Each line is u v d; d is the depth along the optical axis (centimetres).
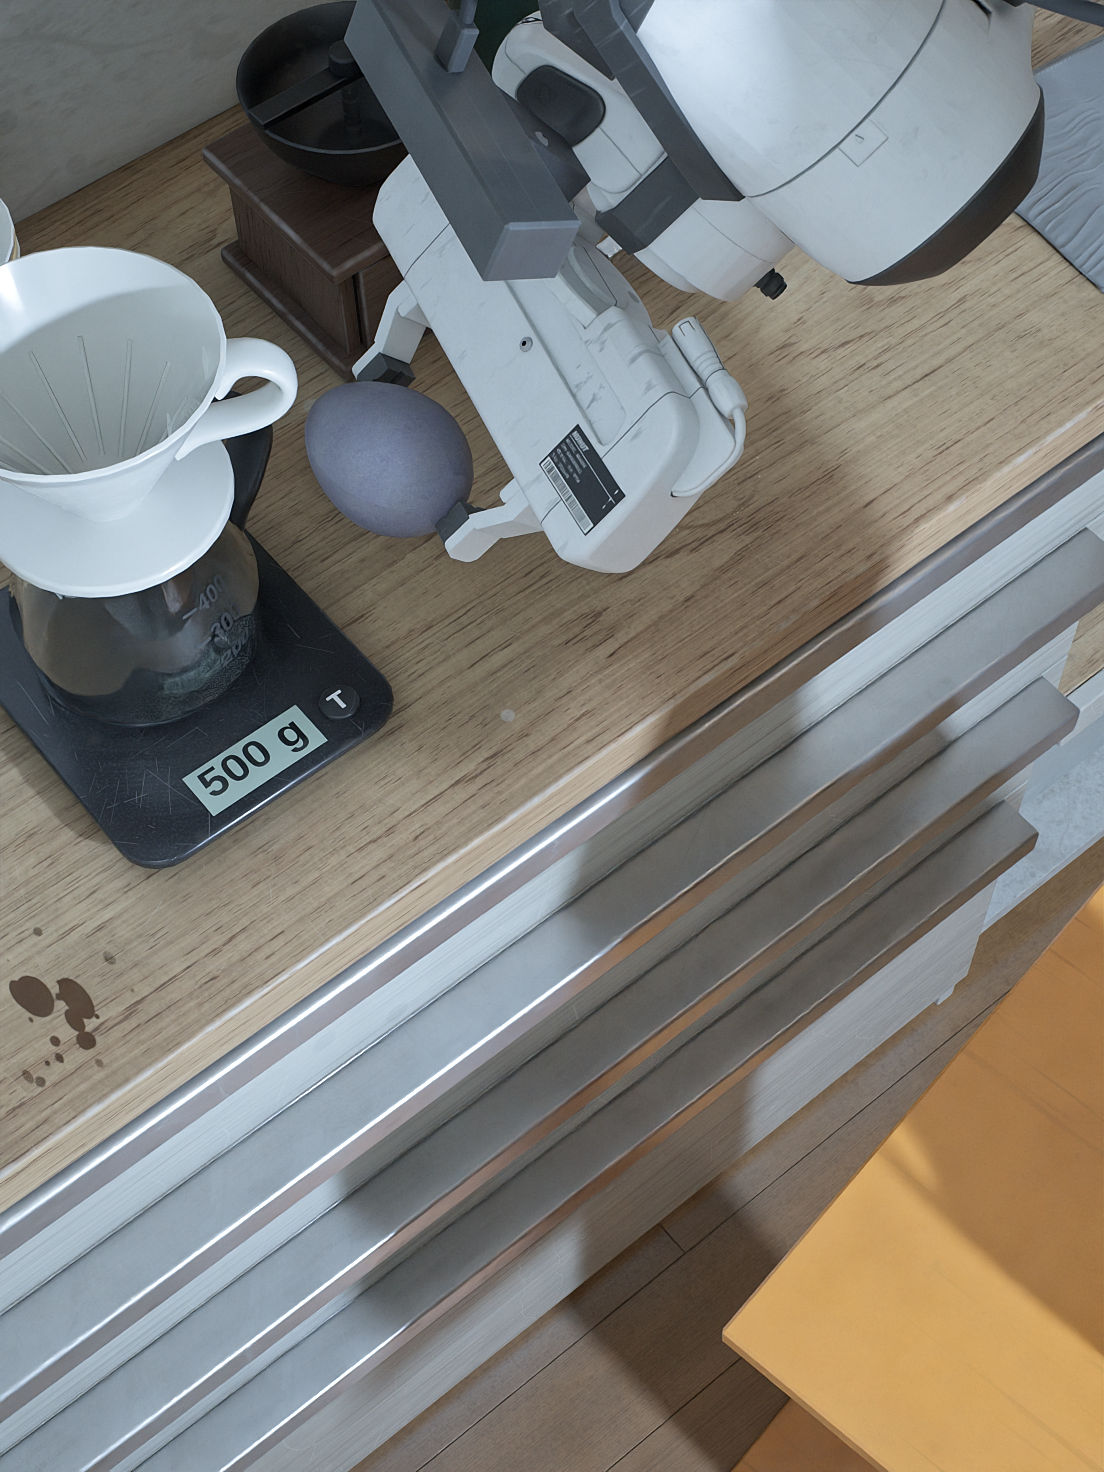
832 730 122.4
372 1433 158.3
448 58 77.1
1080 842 185.8
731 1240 179.1
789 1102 171.8
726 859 118.2
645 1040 129.3
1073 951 105.0
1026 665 139.2
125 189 119.2
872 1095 185.6
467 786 99.1
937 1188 98.9
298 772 97.4
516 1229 139.0
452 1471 169.6
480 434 109.9
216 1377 119.9
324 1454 154.1
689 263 83.2
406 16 78.5
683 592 104.6
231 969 94.4
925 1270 96.9
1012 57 72.8
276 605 102.2
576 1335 175.1
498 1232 138.9
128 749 98.2
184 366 88.9
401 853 97.3
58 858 97.3
